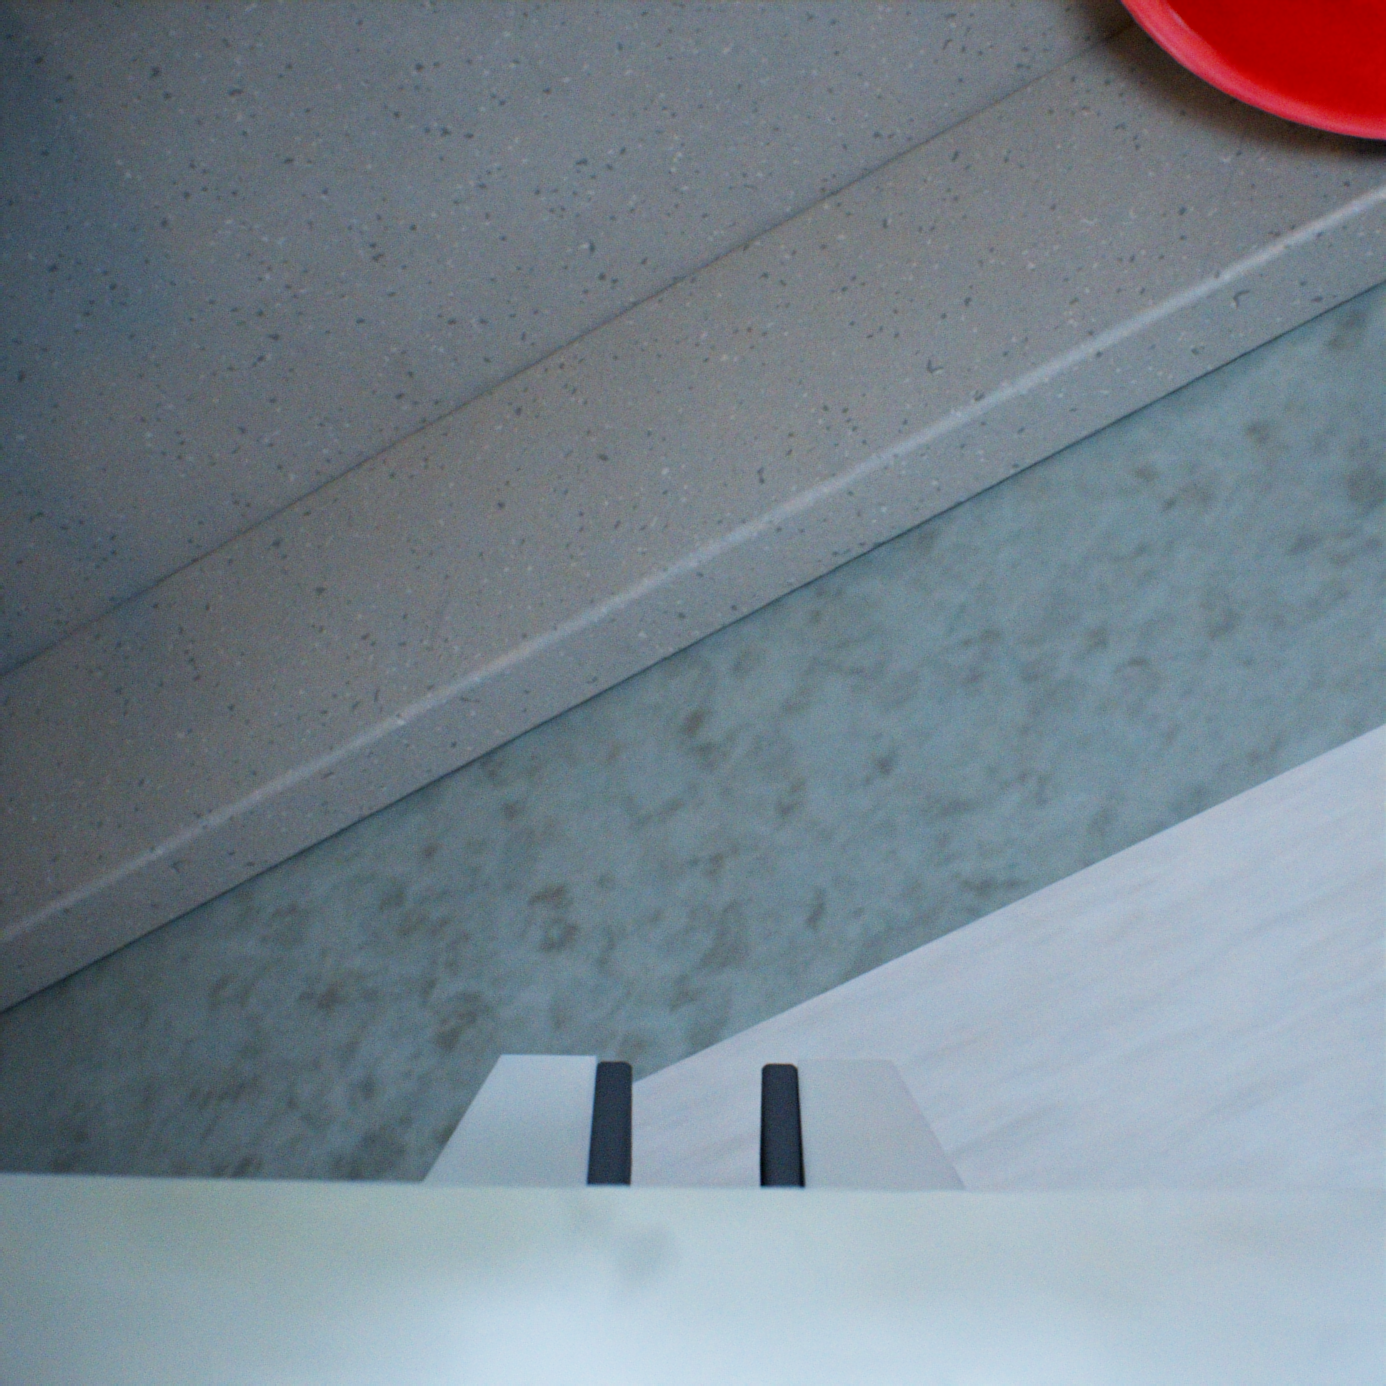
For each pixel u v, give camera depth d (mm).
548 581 490
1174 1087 409
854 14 474
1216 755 432
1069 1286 103
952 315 472
